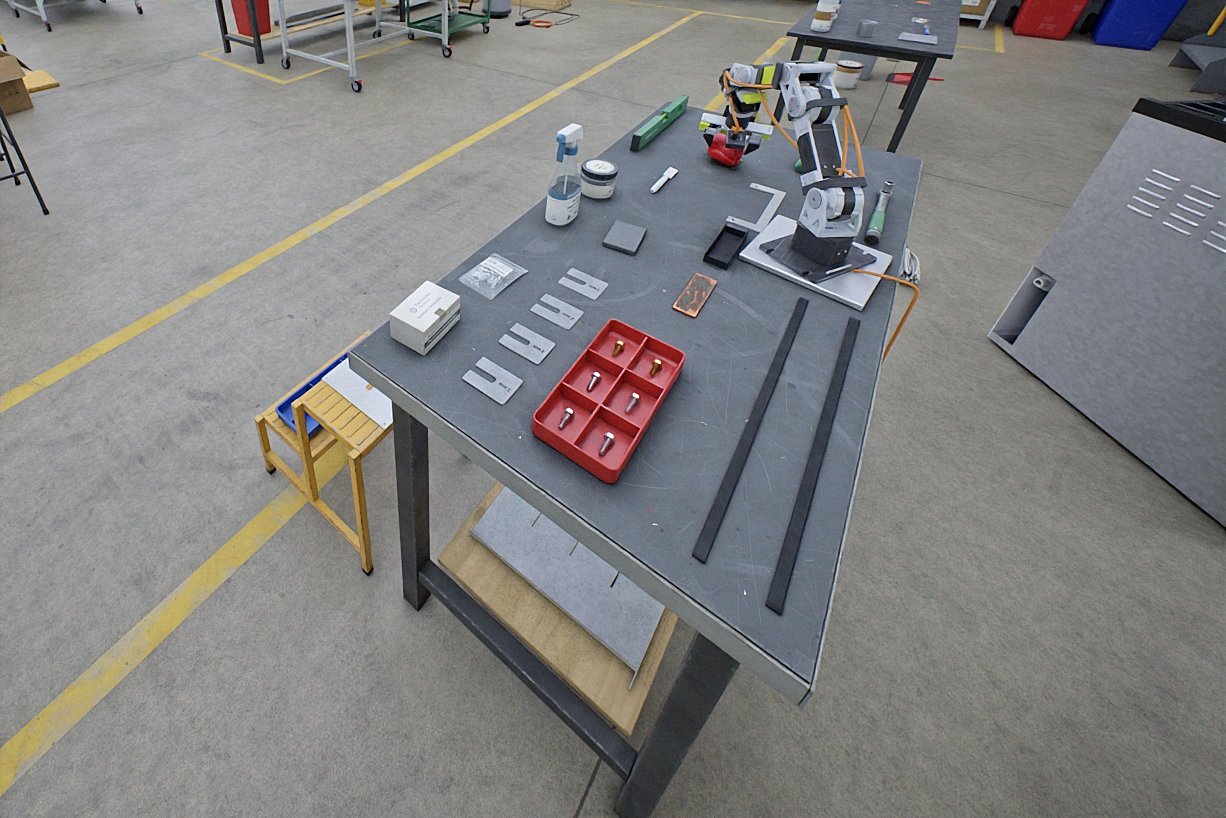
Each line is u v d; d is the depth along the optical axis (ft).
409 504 3.810
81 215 9.739
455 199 9.959
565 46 17.973
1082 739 3.771
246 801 3.596
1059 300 6.075
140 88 15.314
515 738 3.830
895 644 4.243
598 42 18.292
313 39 19.275
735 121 4.479
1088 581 4.582
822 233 3.585
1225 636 4.246
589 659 3.679
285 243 8.897
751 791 3.591
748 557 2.208
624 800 3.372
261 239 9.008
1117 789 3.568
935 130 12.036
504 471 2.582
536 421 2.632
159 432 5.962
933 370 6.475
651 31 19.323
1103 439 5.678
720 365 3.042
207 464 5.632
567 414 2.736
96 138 12.519
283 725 3.911
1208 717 3.854
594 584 4.033
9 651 4.313
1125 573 4.627
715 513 2.349
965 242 8.577
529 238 4.098
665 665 4.160
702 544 2.244
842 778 3.634
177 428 6.000
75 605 4.574
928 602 4.476
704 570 2.171
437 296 3.302
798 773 3.658
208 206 9.916
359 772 3.701
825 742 3.783
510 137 12.145
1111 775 3.622
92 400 6.338
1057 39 17.520
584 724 3.447
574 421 2.742
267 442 5.333
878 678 4.070
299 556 4.865
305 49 18.248
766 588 2.113
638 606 3.903
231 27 20.936
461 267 3.821
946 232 8.811
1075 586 4.553
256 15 16.362
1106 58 15.921
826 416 2.744
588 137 12.069
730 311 3.401
